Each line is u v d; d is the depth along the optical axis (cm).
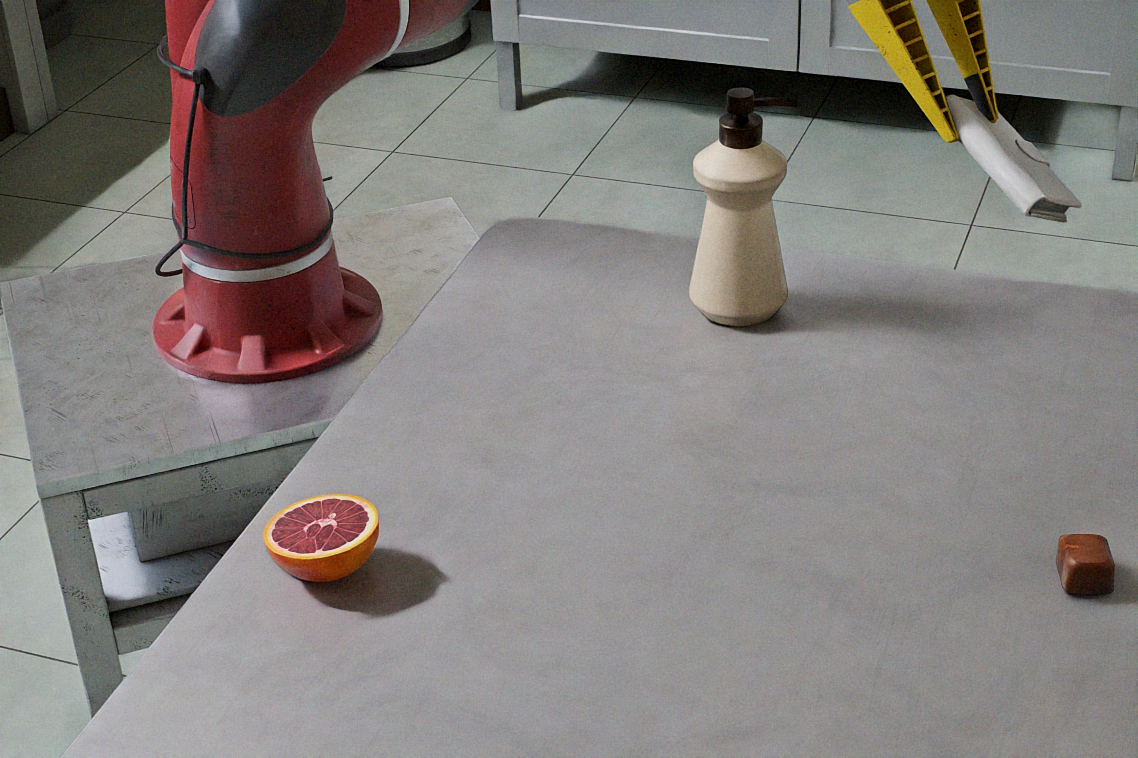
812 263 143.9
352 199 273.3
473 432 125.6
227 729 101.5
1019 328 134.4
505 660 105.5
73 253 262.1
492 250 147.8
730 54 278.0
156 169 284.7
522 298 141.0
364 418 127.6
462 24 319.7
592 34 284.4
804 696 102.0
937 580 110.1
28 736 177.4
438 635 107.6
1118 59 257.7
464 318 138.7
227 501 163.7
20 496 211.6
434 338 136.4
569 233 149.7
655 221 263.5
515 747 99.4
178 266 179.3
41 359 165.3
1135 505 115.7
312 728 101.3
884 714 100.5
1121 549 112.0
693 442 123.5
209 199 154.3
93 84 314.5
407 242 181.7
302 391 159.0
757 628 107.0
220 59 145.1
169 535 163.4
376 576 112.5
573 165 280.2
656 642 106.3
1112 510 115.3
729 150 130.2
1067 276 245.5
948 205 264.3
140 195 277.2
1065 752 97.5
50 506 150.2
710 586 110.5
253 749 100.1
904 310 137.2
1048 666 103.3
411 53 314.2
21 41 291.4
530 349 134.5
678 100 299.4
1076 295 138.1
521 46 321.6
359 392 130.4
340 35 145.6
